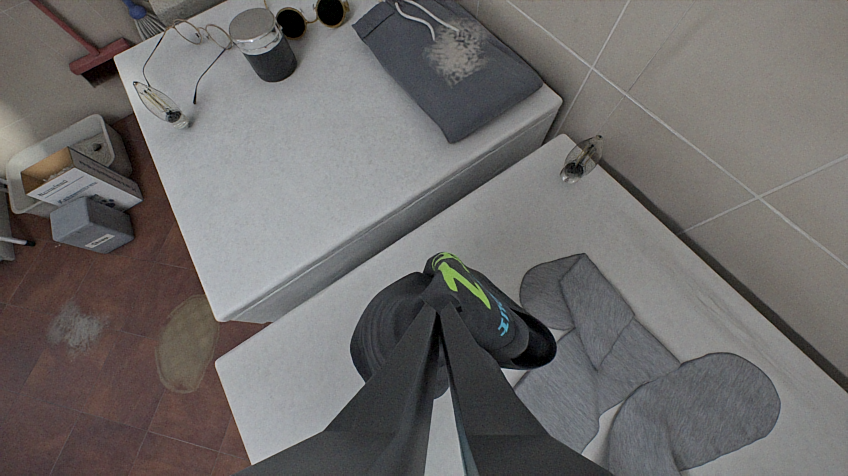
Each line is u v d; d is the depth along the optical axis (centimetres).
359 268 38.8
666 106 37.2
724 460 29.2
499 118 45.6
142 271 134.9
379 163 44.6
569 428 30.2
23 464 111.8
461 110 41.9
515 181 41.2
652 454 28.8
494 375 7.4
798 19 24.8
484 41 47.3
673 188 42.4
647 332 32.5
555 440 5.6
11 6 118.5
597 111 45.9
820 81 25.7
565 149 42.3
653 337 32.4
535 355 26.3
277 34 46.5
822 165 28.5
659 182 43.8
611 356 32.6
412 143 45.3
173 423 112.4
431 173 43.3
